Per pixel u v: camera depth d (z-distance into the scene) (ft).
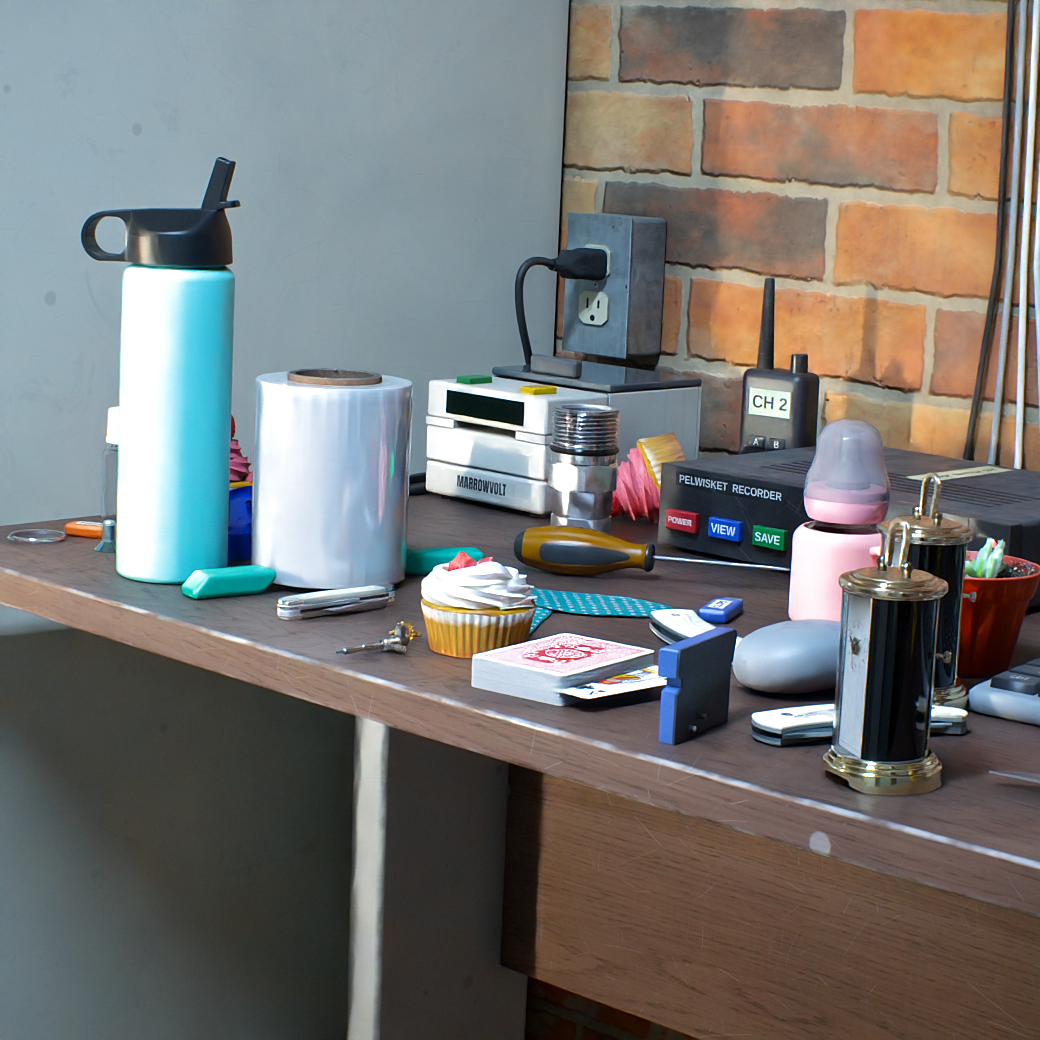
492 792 6.765
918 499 5.473
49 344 5.995
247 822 6.671
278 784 6.733
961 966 5.769
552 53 7.092
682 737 4.116
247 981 6.748
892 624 3.811
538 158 7.111
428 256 6.859
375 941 6.544
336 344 6.664
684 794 3.972
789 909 6.130
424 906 6.637
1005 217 6.159
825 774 3.948
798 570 5.059
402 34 6.672
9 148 5.827
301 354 6.580
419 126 6.765
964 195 6.241
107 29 5.978
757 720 4.134
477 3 6.853
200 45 6.190
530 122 7.068
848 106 6.474
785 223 6.657
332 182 6.571
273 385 5.154
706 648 4.157
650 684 4.394
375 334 6.759
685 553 5.845
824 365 6.605
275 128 6.405
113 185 6.063
